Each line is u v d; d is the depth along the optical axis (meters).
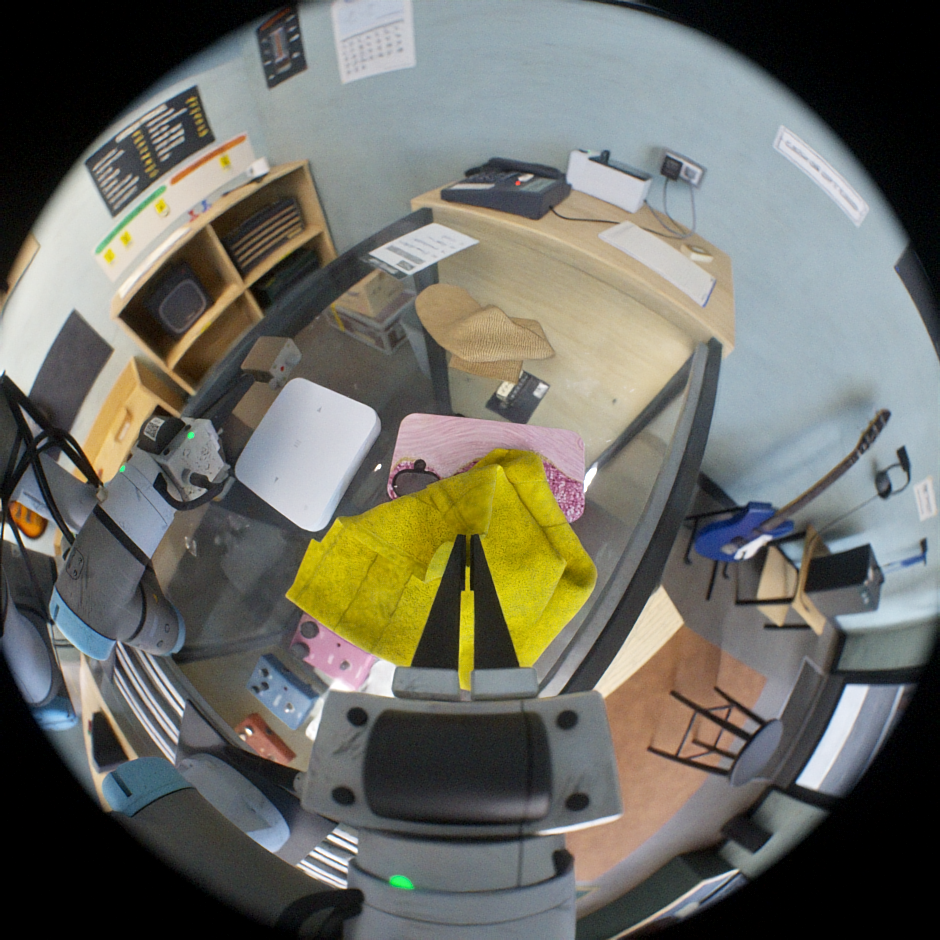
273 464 0.232
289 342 0.271
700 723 0.822
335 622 0.204
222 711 0.398
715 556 0.961
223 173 0.625
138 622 0.109
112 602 0.083
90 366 0.579
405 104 0.445
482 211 0.403
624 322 0.431
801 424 0.579
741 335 0.583
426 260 0.345
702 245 0.426
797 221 0.196
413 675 0.089
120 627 0.088
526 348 0.271
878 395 0.235
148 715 0.125
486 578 0.134
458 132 0.521
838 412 0.416
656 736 0.835
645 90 0.172
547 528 0.215
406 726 0.055
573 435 0.249
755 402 0.697
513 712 0.067
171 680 0.152
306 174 0.821
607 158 0.379
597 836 0.608
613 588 0.230
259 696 0.345
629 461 1.265
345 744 0.056
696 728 0.815
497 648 0.101
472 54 0.219
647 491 1.220
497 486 0.215
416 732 0.053
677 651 0.977
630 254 0.364
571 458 0.243
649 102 0.201
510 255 0.452
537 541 0.201
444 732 0.053
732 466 0.974
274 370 0.263
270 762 0.053
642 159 0.368
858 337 0.228
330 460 0.233
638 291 0.365
